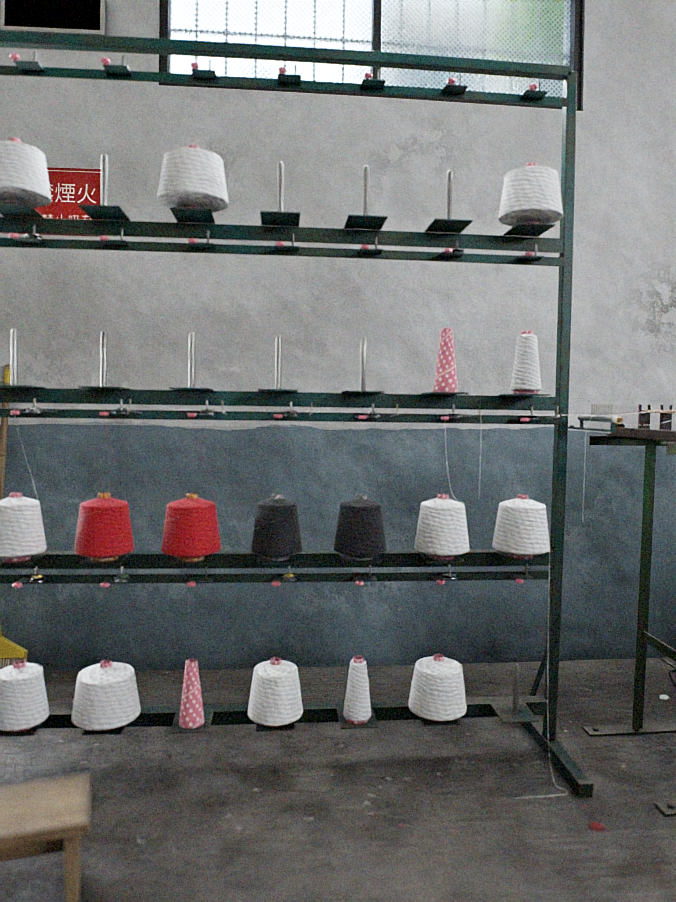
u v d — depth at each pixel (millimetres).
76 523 2380
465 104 2428
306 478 2449
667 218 2524
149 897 1294
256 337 2404
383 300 2439
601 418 1680
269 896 1305
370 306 2436
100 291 2344
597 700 2227
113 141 2319
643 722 2068
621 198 2503
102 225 1685
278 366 1671
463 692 1734
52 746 1868
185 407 2394
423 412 2476
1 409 1682
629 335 2535
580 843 1478
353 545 1659
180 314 2374
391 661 2518
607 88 2474
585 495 2554
